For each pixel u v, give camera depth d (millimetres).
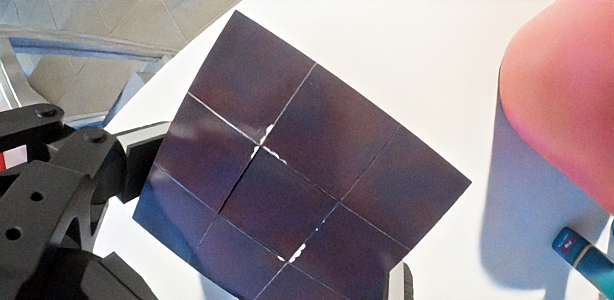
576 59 58
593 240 136
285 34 132
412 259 152
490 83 126
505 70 114
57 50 409
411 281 79
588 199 131
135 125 153
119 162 65
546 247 141
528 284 149
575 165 69
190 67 141
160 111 149
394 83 132
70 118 645
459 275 152
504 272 148
